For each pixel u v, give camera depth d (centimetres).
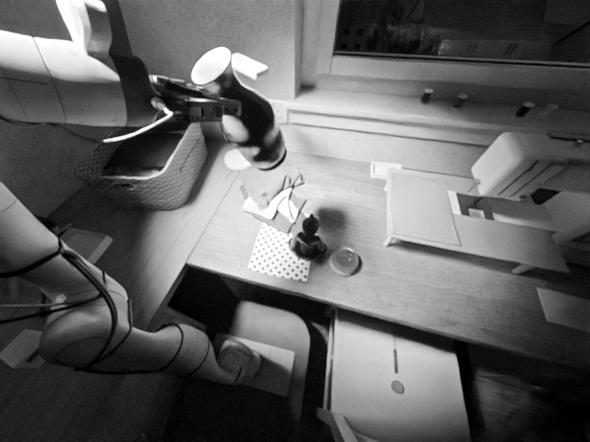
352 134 83.8
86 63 19.8
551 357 46.8
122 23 20.9
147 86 23.3
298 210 72.1
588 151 43.0
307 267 61.0
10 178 67.0
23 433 42.5
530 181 46.0
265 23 63.6
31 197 72.6
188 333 43.6
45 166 74.4
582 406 96.8
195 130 80.5
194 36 71.5
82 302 28.5
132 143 78.0
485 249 53.4
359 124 78.8
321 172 84.7
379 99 77.2
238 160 88.1
